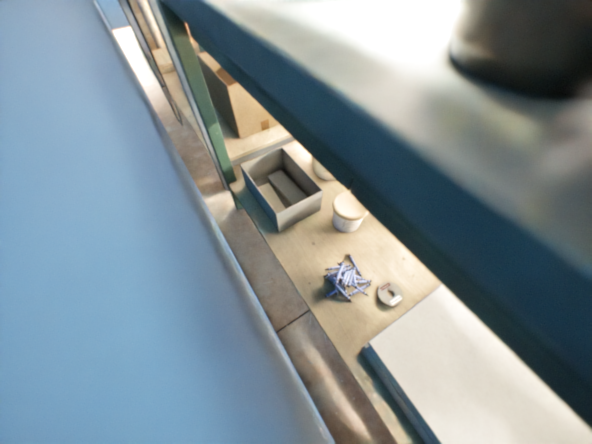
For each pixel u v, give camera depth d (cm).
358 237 87.4
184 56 62.3
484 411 48.0
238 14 17.5
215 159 108.3
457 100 10.6
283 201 97.1
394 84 11.4
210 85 122.0
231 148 116.8
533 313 8.0
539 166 8.2
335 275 75.1
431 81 11.5
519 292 8.1
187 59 63.1
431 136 9.2
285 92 15.4
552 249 6.7
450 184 8.4
